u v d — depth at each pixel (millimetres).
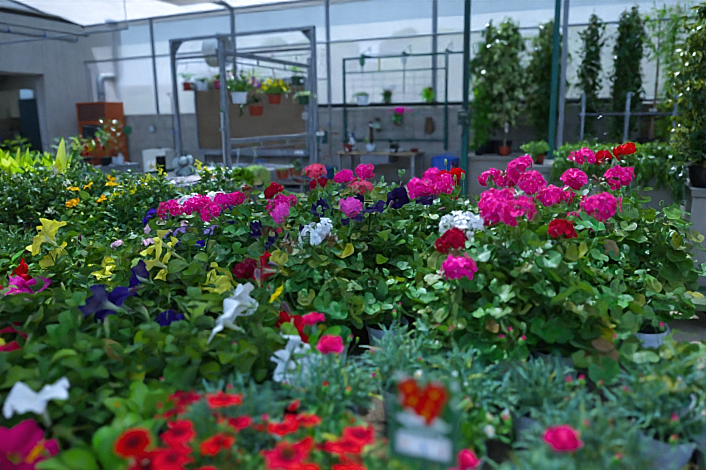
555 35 5676
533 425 997
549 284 1231
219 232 2049
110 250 2081
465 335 1160
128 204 2426
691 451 925
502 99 6295
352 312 1270
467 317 1195
